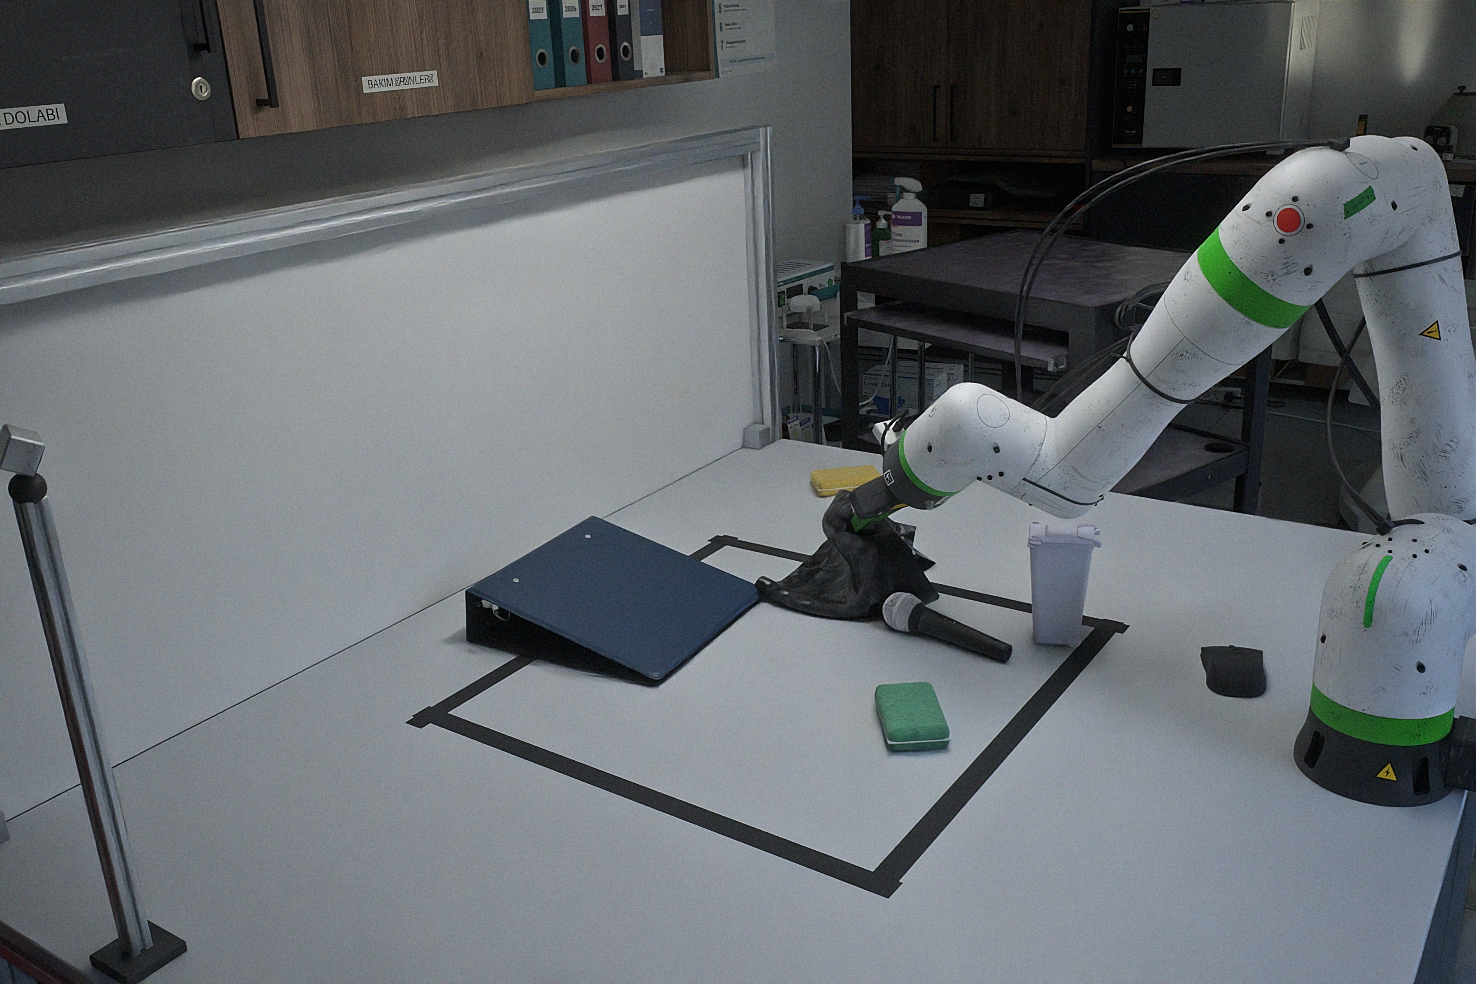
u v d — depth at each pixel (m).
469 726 1.584
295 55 1.966
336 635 1.778
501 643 1.777
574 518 2.153
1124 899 1.231
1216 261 1.337
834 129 3.899
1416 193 1.314
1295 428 4.970
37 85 1.663
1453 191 4.651
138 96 1.775
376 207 1.671
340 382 1.718
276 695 1.679
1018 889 1.251
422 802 1.435
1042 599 1.691
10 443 1.025
